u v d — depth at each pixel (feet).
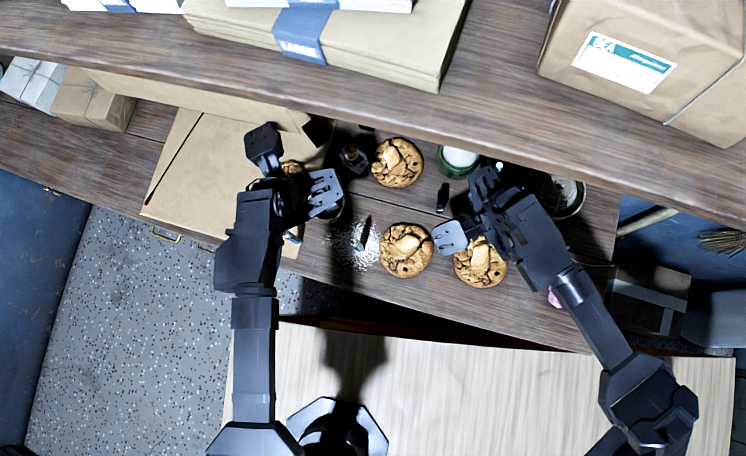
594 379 2.477
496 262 2.475
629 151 0.960
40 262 5.132
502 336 4.646
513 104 1.011
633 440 1.436
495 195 1.907
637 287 4.348
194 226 2.739
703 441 2.295
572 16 0.778
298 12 0.988
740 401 4.283
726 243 2.810
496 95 1.020
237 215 1.518
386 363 2.616
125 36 1.171
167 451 5.019
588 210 2.557
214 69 1.106
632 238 3.985
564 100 1.003
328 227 2.666
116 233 5.811
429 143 2.743
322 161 2.772
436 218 2.625
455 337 4.653
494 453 2.426
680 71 0.773
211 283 5.521
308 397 2.600
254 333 1.392
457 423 2.491
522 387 2.510
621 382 1.553
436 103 1.027
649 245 4.024
